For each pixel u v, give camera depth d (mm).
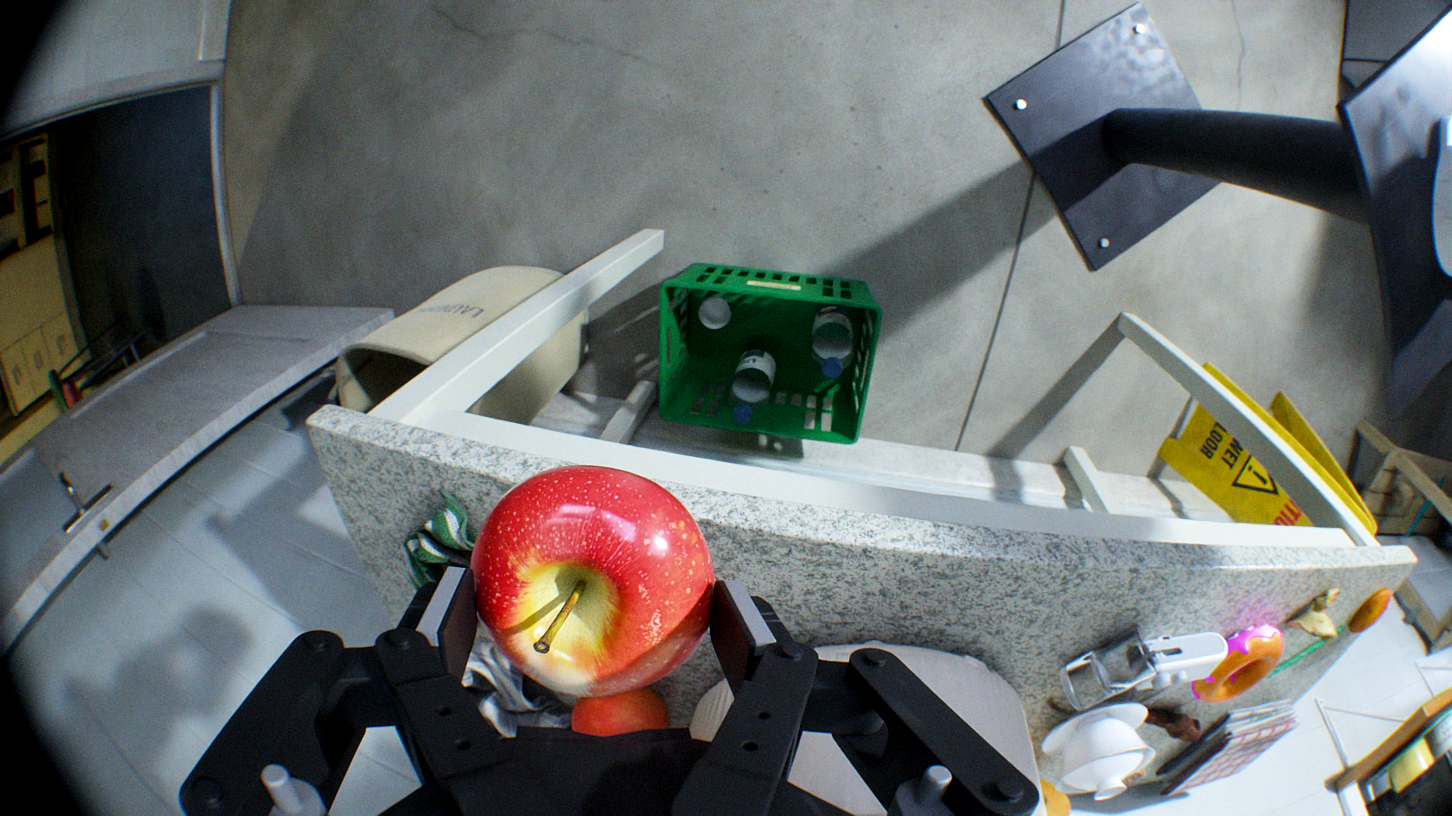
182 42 720
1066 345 1131
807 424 1303
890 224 1063
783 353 1220
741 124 1001
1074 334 1116
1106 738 348
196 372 903
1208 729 426
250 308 1306
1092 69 834
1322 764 436
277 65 950
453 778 53
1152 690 381
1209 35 737
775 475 425
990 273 1082
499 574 130
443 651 97
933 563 319
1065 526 398
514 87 992
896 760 89
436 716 65
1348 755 424
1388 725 432
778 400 1282
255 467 873
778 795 70
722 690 355
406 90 999
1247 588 312
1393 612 718
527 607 132
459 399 486
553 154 1061
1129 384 1152
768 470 430
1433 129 162
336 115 1030
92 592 405
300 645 74
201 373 900
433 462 331
